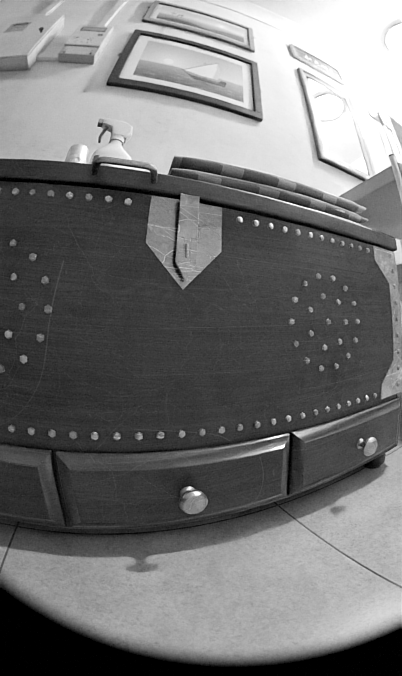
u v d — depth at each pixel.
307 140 1.149
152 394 0.284
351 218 0.525
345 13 1.196
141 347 0.290
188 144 0.870
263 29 1.303
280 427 0.343
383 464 0.447
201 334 0.323
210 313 0.332
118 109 0.779
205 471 0.274
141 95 0.826
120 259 0.297
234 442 0.312
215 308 0.336
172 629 0.098
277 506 0.354
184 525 0.298
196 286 0.331
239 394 0.328
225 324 0.338
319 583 0.164
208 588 0.168
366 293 0.464
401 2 0.932
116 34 0.826
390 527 0.238
